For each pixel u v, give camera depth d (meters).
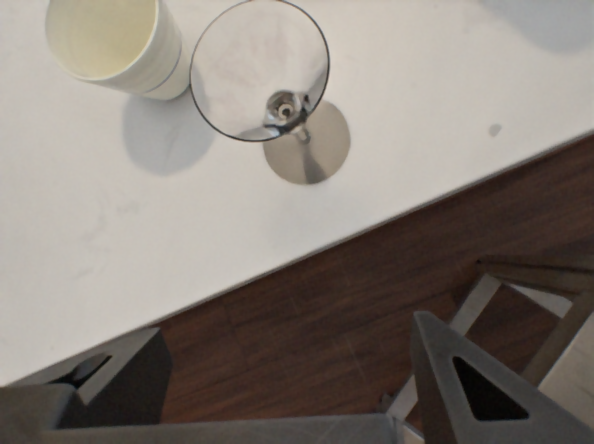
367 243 1.041
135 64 0.260
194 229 0.340
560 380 0.394
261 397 1.075
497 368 0.103
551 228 0.961
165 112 0.350
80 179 0.363
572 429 0.089
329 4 0.327
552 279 0.524
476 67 0.303
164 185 0.347
